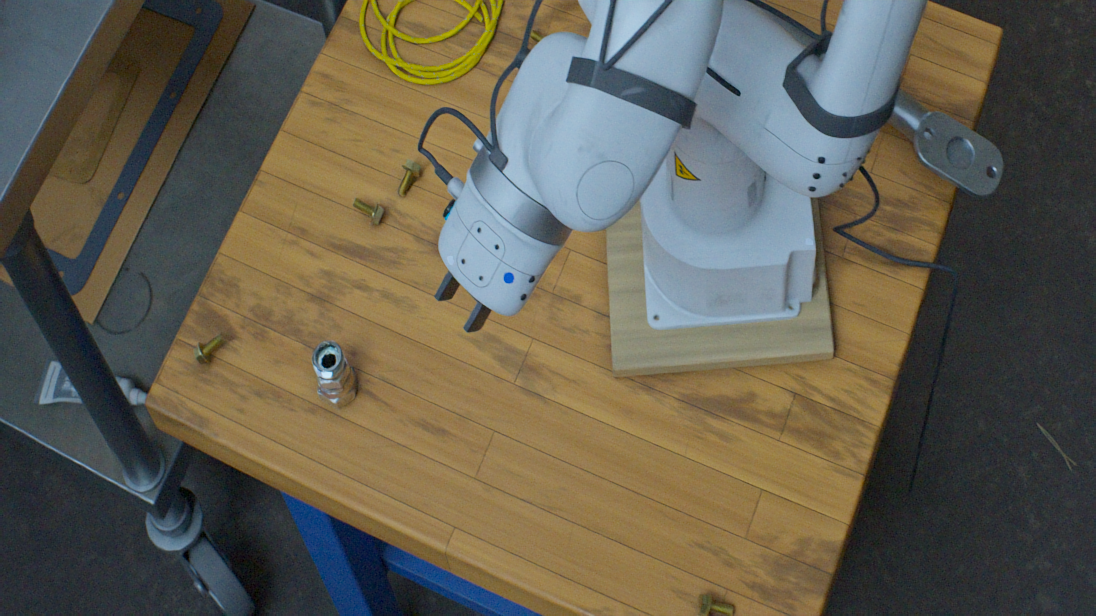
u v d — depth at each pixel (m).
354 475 1.372
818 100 1.152
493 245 1.108
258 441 1.385
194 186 1.912
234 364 1.417
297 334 1.431
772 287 1.389
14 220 1.304
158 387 1.406
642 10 1.009
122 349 1.814
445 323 1.438
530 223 1.093
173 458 1.756
